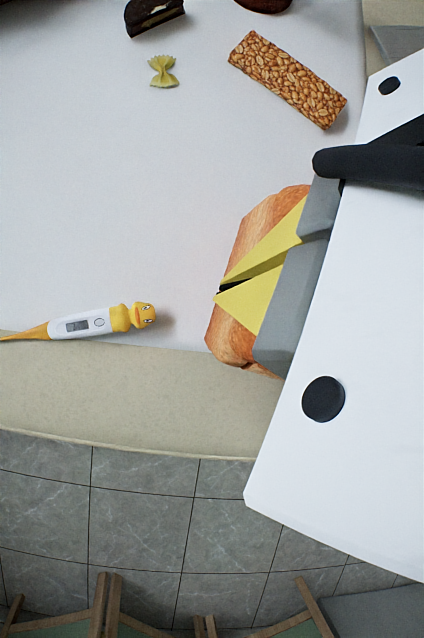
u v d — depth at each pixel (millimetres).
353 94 311
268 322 71
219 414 315
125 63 279
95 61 275
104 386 300
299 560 1114
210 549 1061
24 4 258
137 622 867
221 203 301
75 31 269
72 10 266
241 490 1058
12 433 949
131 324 297
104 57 276
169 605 1059
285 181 307
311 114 294
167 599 1056
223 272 305
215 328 264
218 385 313
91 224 287
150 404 306
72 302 289
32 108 271
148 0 255
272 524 1084
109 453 993
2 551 964
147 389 305
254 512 1071
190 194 297
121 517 1012
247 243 243
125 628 819
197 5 283
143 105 285
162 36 281
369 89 78
